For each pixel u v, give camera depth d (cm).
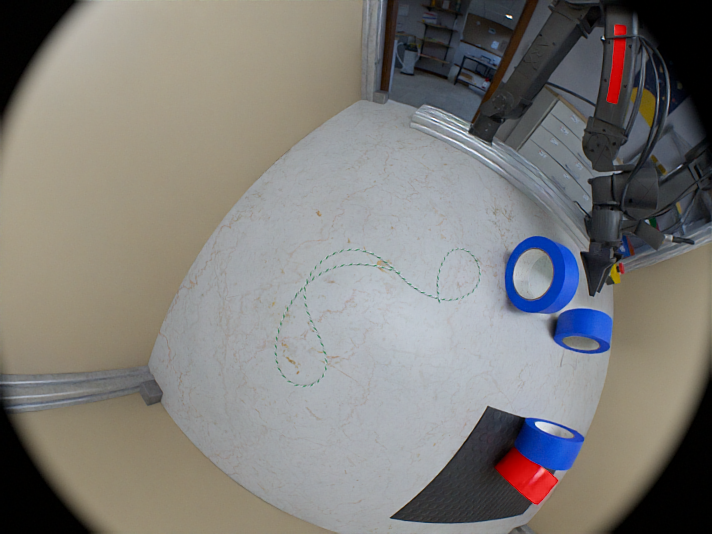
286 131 28.7
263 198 28.6
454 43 156.5
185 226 20.6
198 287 23.6
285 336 21.4
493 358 19.1
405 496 11.6
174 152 13.3
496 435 14.0
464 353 19.8
